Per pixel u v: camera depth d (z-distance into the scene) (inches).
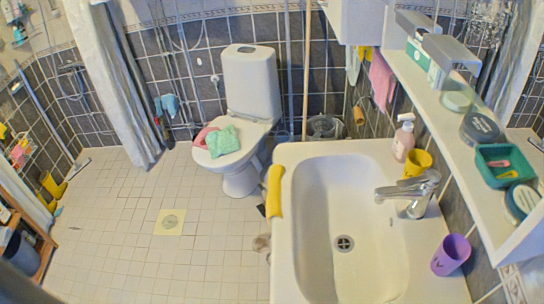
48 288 54.36
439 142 17.48
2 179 50.45
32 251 54.92
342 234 32.91
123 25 63.99
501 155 15.30
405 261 24.73
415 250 24.85
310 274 29.44
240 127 64.88
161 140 87.32
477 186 14.21
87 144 92.77
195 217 70.48
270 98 66.05
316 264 30.36
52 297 9.89
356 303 26.32
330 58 72.19
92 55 58.15
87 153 92.15
